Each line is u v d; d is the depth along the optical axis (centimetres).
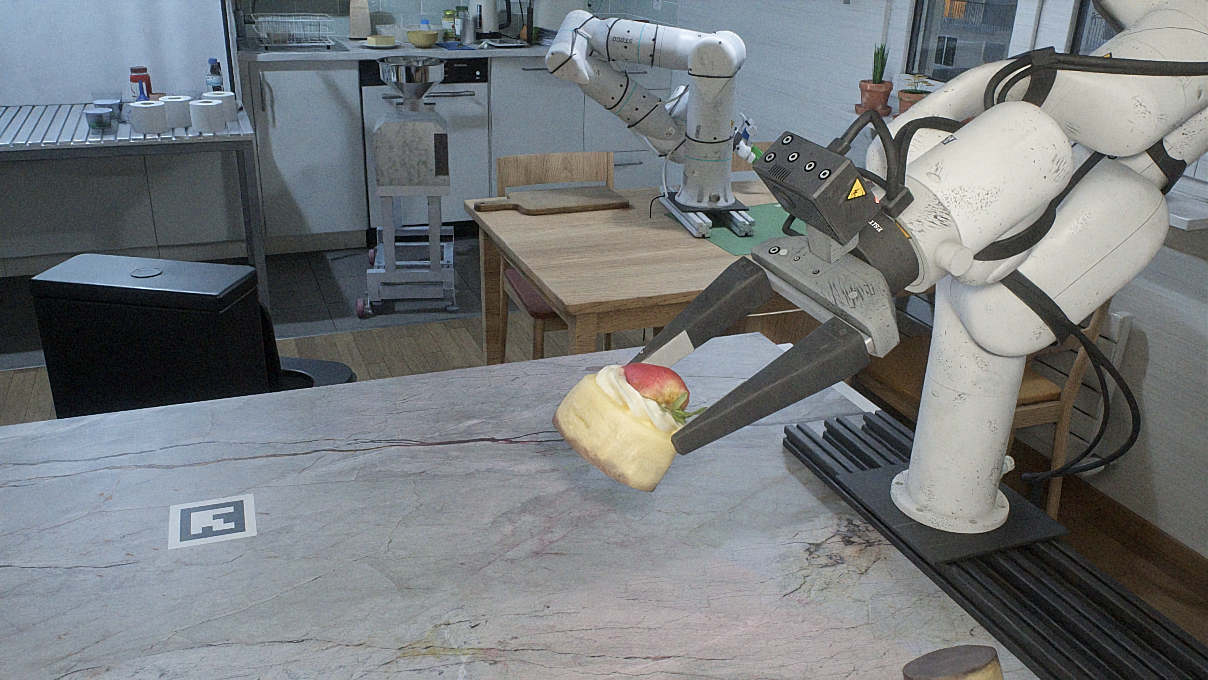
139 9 392.0
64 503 112.8
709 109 252.5
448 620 96.4
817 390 60.6
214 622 95.0
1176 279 247.9
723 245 247.5
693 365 153.0
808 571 105.5
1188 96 73.9
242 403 136.6
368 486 118.1
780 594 101.7
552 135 481.4
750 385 60.3
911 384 244.0
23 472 118.5
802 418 137.9
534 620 96.8
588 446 60.0
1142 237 87.1
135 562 103.2
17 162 401.8
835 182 57.9
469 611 97.7
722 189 261.4
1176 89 73.2
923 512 108.2
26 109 383.2
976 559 106.6
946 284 100.8
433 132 370.1
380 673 89.4
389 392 141.1
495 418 134.9
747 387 60.3
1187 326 246.6
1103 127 75.6
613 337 382.5
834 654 93.7
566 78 265.8
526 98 469.7
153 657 90.4
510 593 100.5
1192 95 74.0
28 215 410.5
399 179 374.4
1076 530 269.8
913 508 108.9
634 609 98.8
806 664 92.3
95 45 391.6
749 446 130.1
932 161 65.0
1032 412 239.3
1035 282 89.6
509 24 493.6
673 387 61.7
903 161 64.4
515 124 472.5
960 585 100.2
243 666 89.7
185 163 425.2
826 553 108.6
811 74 382.5
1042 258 89.0
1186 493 252.4
